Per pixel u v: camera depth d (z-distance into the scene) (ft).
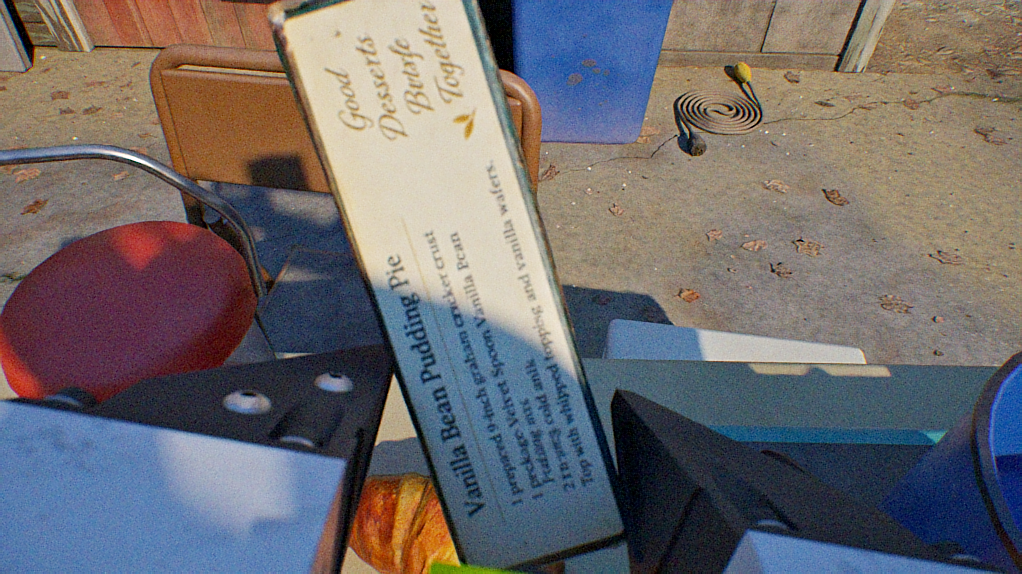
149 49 7.806
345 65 0.353
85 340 0.859
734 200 5.848
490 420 0.377
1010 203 5.836
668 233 5.533
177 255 0.964
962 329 4.804
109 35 7.643
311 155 2.342
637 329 3.384
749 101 6.951
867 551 0.260
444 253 0.365
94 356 0.850
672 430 0.392
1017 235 5.535
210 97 2.270
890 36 8.126
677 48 7.428
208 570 0.192
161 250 0.965
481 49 0.349
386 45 0.352
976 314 4.907
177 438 0.234
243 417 0.274
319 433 0.298
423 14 0.349
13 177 6.036
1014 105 7.003
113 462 0.218
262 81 2.210
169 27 7.539
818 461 1.185
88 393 0.262
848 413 1.550
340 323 2.865
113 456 0.220
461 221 0.363
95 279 0.918
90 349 0.854
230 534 0.204
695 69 7.524
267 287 3.092
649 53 5.578
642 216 5.687
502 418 0.377
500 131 0.355
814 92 7.174
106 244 0.976
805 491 0.332
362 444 0.303
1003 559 0.632
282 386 0.323
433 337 0.370
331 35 0.352
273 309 2.921
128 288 0.906
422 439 0.378
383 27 0.352
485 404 0.375
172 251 0.969
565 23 5.405
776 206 5.791
